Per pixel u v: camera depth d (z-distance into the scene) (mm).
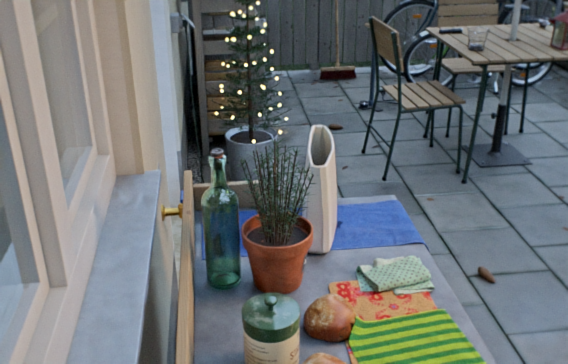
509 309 2639
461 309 1263
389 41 3531
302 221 1343
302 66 5954
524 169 3861
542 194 3563
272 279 1287
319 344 1175
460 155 3774
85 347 1012
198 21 3733
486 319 2583
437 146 4202
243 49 3502
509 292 2745
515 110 4814
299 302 1291
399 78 3497
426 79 5544
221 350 1165
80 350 1006
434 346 1160
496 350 2416
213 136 4418
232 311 1268
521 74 5209
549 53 3447
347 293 1312
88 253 1197
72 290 1053
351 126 4553
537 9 5820
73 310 1051
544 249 3050
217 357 1148
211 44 3812
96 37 1422
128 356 992
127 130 1539
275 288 1301
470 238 3149
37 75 919
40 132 916
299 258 1276
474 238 3149
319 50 5765
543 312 2618
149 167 1723
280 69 5913
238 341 1186
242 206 1656
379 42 3729
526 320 2573
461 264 2943
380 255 1444
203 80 3892
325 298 1195
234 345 1176
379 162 3984
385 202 1665
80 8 1356
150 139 1795
